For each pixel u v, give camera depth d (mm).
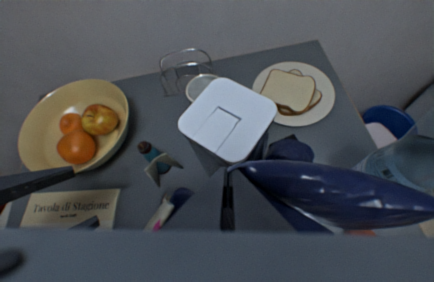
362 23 617
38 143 493
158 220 351
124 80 618
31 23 471
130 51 571
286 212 157
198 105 299
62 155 458
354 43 679
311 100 492
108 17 486
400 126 1032
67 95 533
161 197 459
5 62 540
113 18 490
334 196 155
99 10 471
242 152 262
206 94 306
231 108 291
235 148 265
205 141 273
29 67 563
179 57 615
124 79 620
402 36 687
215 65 609
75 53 550
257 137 269
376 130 796
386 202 149
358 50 709
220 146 272
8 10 442
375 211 152
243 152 262
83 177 498
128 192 471
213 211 91
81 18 479
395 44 713
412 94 1025
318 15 571
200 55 621
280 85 518
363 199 152
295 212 158
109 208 454
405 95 1022
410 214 148
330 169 161
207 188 117
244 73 586
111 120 494
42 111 511
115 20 495
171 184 470
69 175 217
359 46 694
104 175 495
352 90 910
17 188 190
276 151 391
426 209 145
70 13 466
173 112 553
